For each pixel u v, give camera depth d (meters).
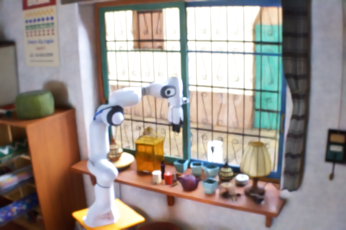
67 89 3.186
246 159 2.435
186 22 2.742
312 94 2.150
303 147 2.263
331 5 1.945
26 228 3.235
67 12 2.969
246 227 2.627
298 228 2.413
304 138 2.245
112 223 2.151
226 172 2.693
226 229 2.721
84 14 2.997
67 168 3.181
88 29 3.068
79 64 3.045
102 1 2.977
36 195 3.007
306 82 2.151
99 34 3.142
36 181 2.865
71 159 3.217
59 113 3.051
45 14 3.102
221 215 2.712
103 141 2.051
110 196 2.152
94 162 2.117
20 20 3.310
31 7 3.178
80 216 2.231
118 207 2.346
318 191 2.277
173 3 2.716
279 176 2.506
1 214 2.663
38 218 3.123
